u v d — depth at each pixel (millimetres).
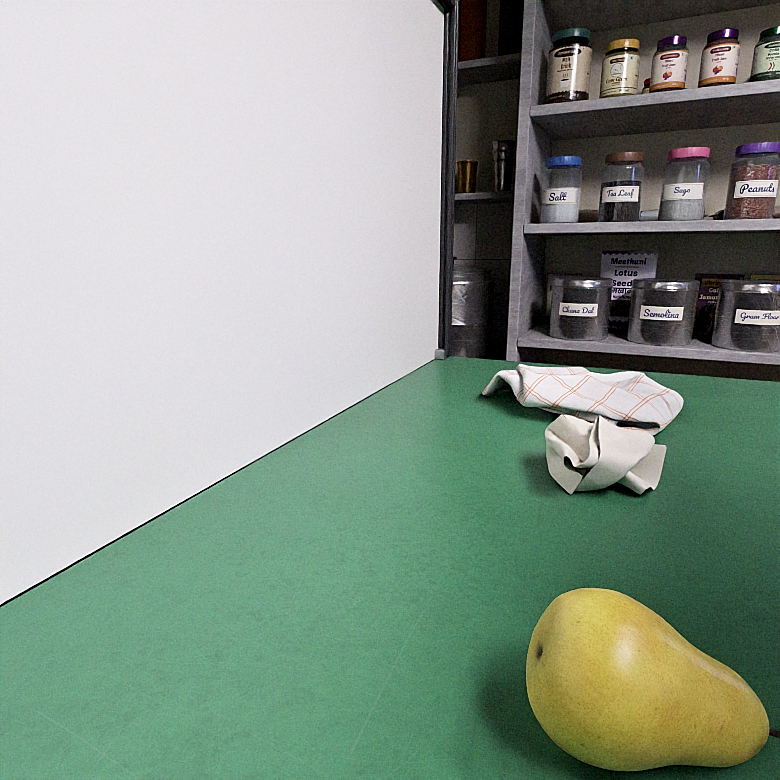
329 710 248
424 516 425
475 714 246
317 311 616
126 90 365
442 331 1017
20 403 321
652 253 1494
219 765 222
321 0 564
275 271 537
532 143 1410
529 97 1342
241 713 247
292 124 539
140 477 408
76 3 328
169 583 342
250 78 476
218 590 335
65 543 357
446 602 323
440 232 971
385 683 263
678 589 334
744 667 272
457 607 318
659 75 1239
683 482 484
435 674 269
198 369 453
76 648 287
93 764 223
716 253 1553
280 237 539
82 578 348
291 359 578
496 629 300
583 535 396
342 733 236
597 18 1458
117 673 270
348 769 220
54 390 339
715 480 488
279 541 390
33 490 333
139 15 369
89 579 347
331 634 297
